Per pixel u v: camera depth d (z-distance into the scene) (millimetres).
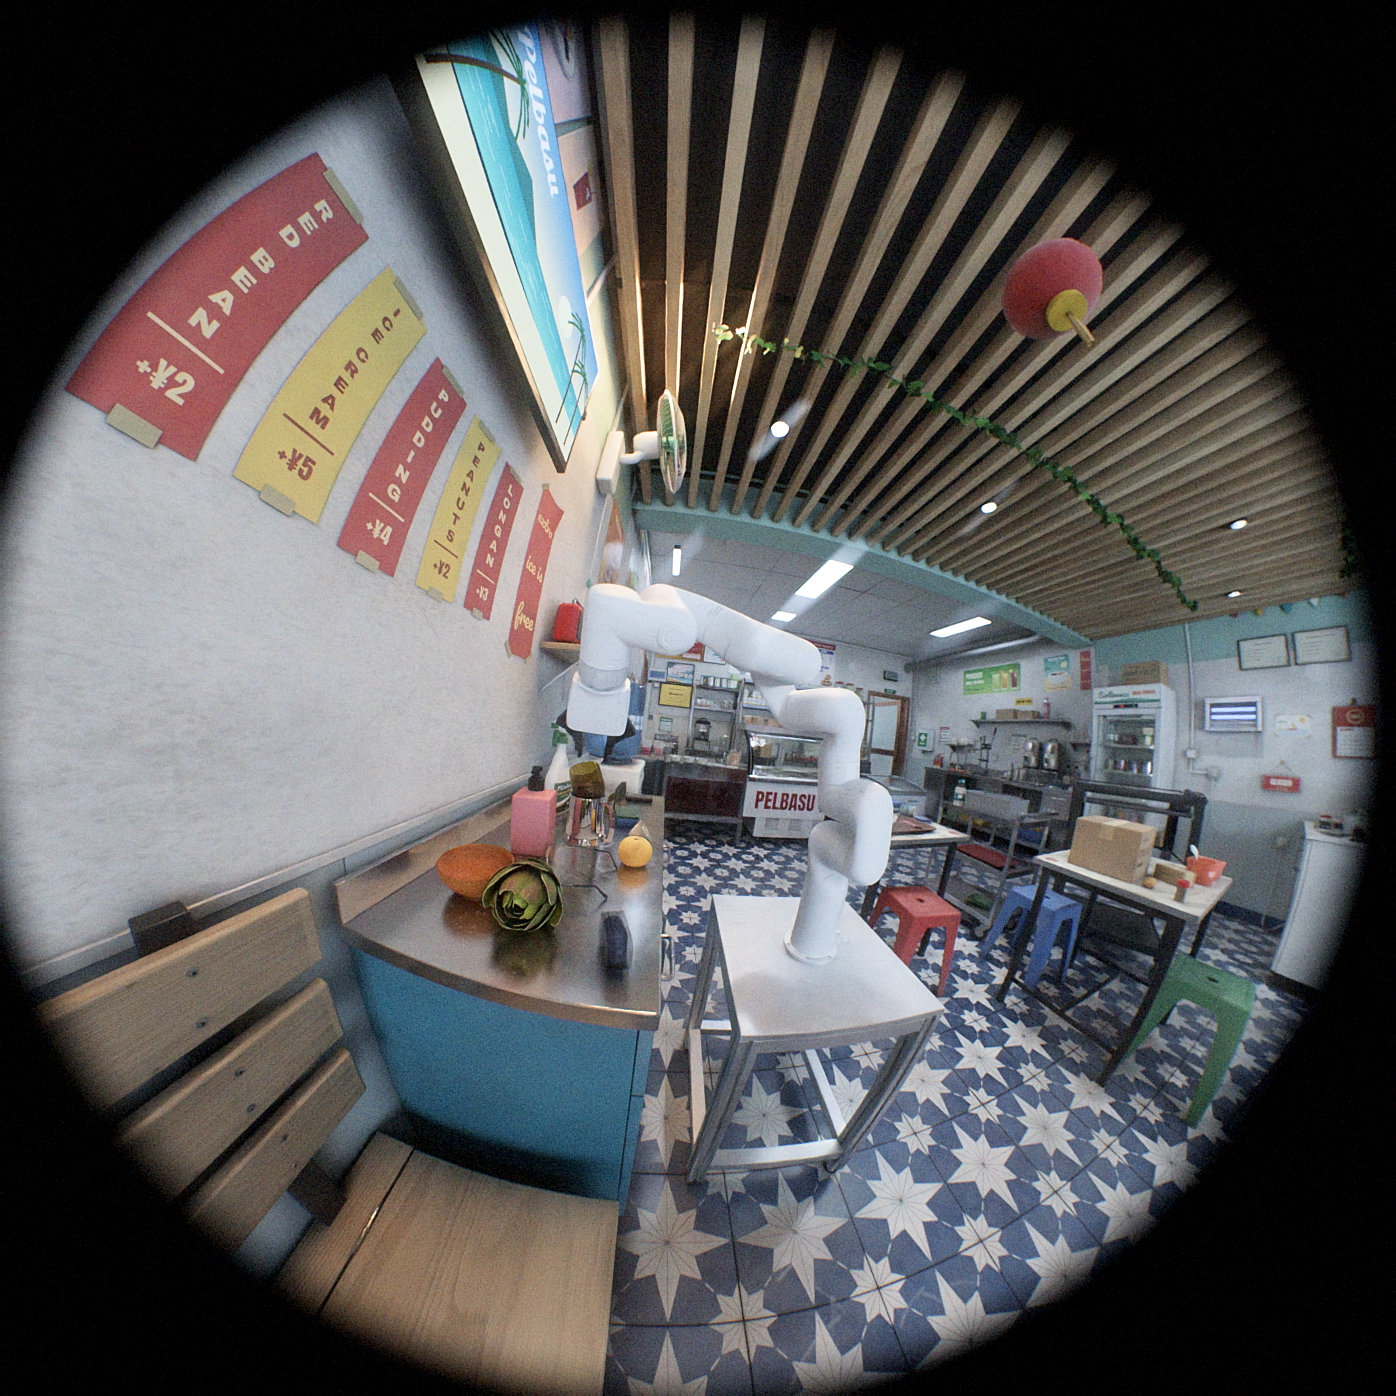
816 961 492
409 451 264
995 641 3249
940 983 848
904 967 451
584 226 316
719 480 1481
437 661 425
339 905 225
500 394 382
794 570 2986
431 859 402
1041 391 468
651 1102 535
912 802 2799
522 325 274
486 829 580
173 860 81
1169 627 1085
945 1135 321
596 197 279
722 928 620
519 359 307
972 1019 678
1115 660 1638
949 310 389
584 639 379
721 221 329
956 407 693
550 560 791
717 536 2002
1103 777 1584
